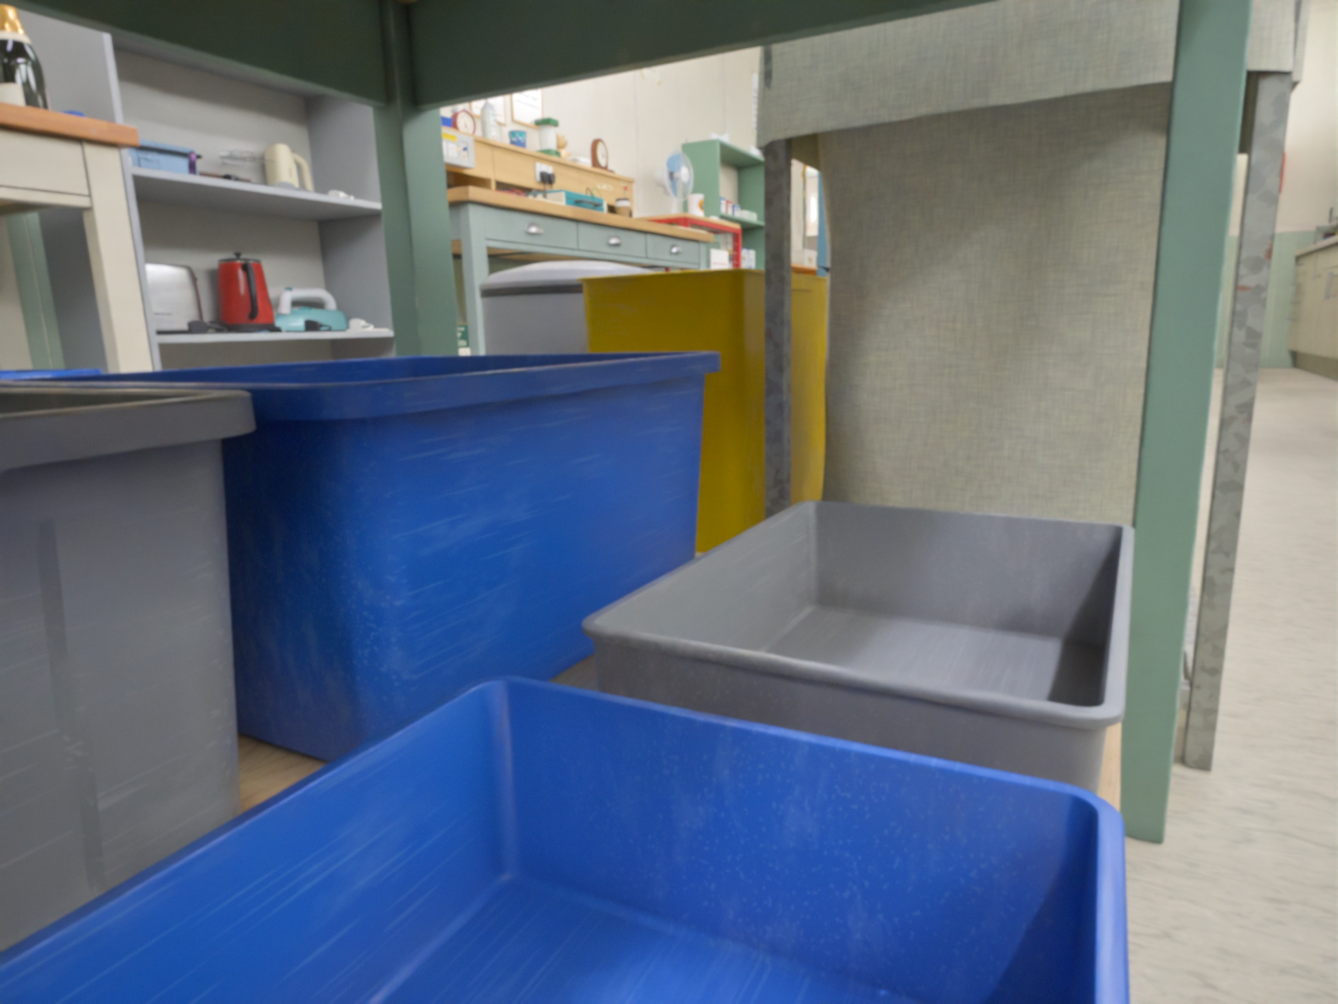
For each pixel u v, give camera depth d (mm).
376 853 323
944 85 834
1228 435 787
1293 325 6569
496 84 925
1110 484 881
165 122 2410
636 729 350
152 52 2317
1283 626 1236
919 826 301
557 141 3942
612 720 355
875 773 305
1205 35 611
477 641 537
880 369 955
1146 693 717
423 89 971
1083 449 879
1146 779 730
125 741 346
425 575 488
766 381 990
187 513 358
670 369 684
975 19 811
